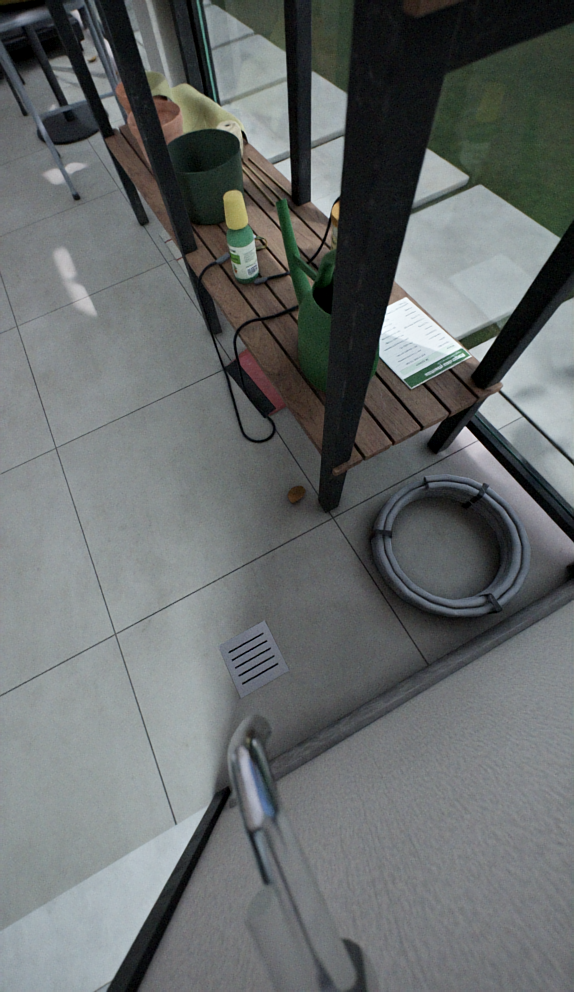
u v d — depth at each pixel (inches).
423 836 11.91
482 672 22.55
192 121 42.84
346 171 9.29
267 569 32.86
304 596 31.64
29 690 30.74
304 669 29.41
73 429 41.12
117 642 31.60
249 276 31.63
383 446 24.85
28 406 43.08
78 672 30.94
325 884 12.24
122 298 48.99
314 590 31.76
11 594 34.20
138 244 53.28
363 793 16.49
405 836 12.36
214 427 39.43
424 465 35.39
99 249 53.68
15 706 30.36
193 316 46.38
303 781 21.41
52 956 24.14
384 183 8.78
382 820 13.87
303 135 31.10
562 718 13.89
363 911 10.37
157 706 29.36
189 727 28.58
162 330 45.92
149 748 28.27
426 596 28.03
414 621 30.04
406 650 29.26
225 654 30.36
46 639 32.27
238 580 32.72
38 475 39.13
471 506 32.53
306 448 37.35
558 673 17.34
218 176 32.33
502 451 31.01
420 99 7.57
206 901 15.04
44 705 30.18
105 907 24.86
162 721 28.91
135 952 13.49
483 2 6.84
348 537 33.31
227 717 28.60
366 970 6.08
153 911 15.58
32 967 24.02
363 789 16.83
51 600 33.61
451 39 6.93
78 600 33.38
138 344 45.36
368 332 13.54
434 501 33.88
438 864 10.52
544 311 19.45
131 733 28.79
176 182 29.61
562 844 9.07
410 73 7.08
